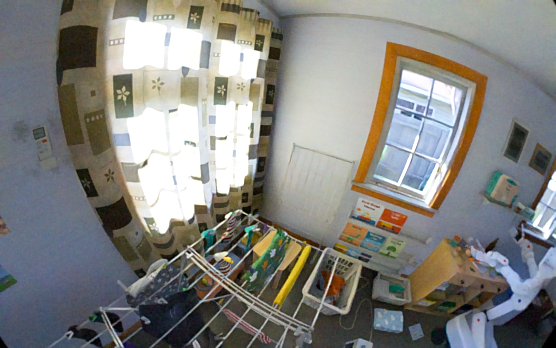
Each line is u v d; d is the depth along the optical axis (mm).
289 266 1425
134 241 583
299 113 1367
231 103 991
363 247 1411
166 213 790
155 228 697
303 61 1180
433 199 963
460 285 584
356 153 1229
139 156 538
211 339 328
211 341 317
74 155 309
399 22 685
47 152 225
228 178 1191
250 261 1529
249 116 1191
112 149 459
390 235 1168
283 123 1478
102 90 349
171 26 427
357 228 1405
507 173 496
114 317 247
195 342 272
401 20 659
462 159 743
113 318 242
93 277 409
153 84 515
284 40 1179
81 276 347
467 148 699
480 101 541
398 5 524
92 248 426
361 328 872
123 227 521
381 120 1029
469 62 506
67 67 192
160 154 662
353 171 1289
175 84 575
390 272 1259
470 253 700
